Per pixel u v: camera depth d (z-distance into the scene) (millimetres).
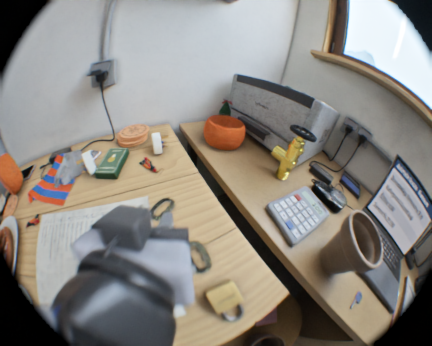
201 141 411
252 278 141
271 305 105
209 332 71
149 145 350
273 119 371
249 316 93
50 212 106
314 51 373
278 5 299
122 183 230
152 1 158
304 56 471
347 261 95
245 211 247
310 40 395
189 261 69
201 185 272
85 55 161
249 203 254
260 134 397
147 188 237
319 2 201
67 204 142
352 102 361
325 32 303
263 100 382
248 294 121
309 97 258
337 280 117
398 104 156
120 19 153
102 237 55
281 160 307
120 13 137
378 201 204
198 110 526
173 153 340
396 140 207
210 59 405
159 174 273
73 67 155
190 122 518
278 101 338
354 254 86
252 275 145
